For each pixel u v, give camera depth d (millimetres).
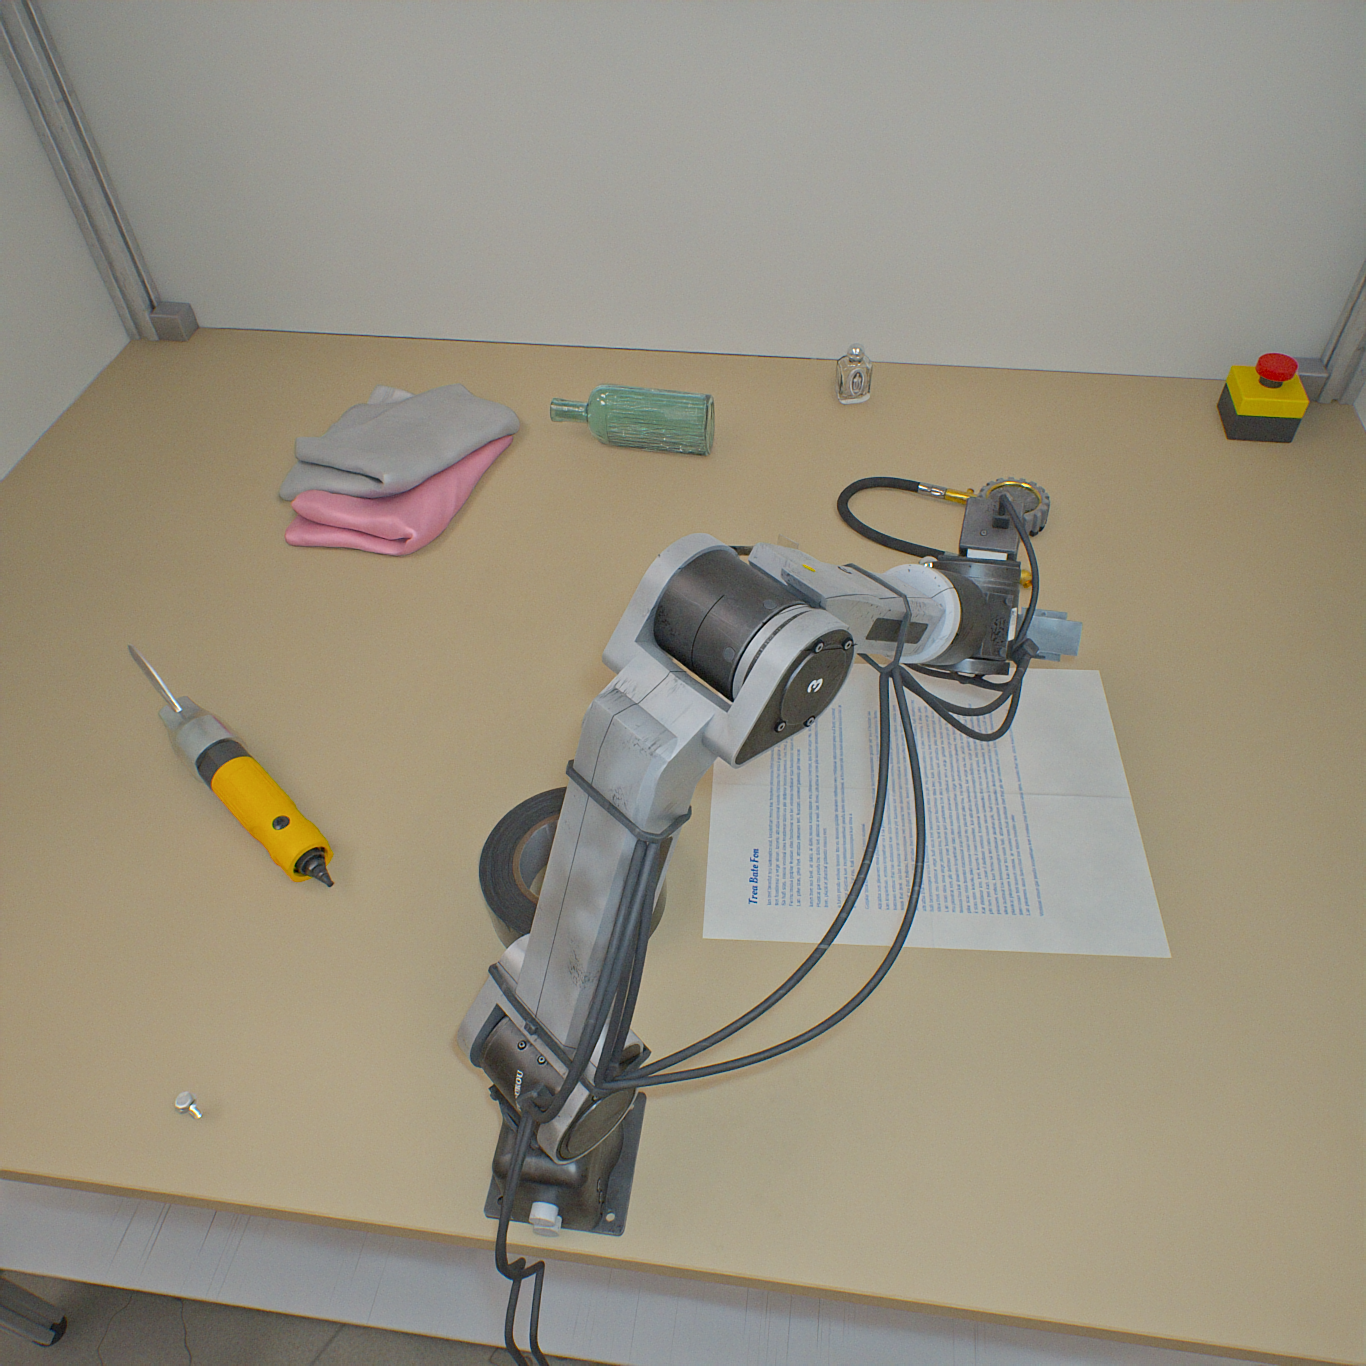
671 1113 732
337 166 1255
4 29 1156
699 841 878
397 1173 711
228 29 1161
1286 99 1074
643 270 1298
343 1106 741
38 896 859
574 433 1259
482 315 1371
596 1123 605
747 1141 719
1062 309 1262
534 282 1328
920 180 1178
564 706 978
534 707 978
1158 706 961
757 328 1333
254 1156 720
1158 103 1092
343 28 1145
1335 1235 672
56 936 834
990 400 1283
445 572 1103
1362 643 1006
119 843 891
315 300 1388
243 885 861
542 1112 536
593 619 1052
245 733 966
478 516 1162
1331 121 1083
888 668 596
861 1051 758
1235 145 1111
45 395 1282
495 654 1024
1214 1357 1141
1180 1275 659
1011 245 1216
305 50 1166
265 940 827
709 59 1119
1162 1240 673
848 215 1216
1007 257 1227
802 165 1184
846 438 1239
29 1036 780
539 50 1135
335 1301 1197
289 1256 1229
